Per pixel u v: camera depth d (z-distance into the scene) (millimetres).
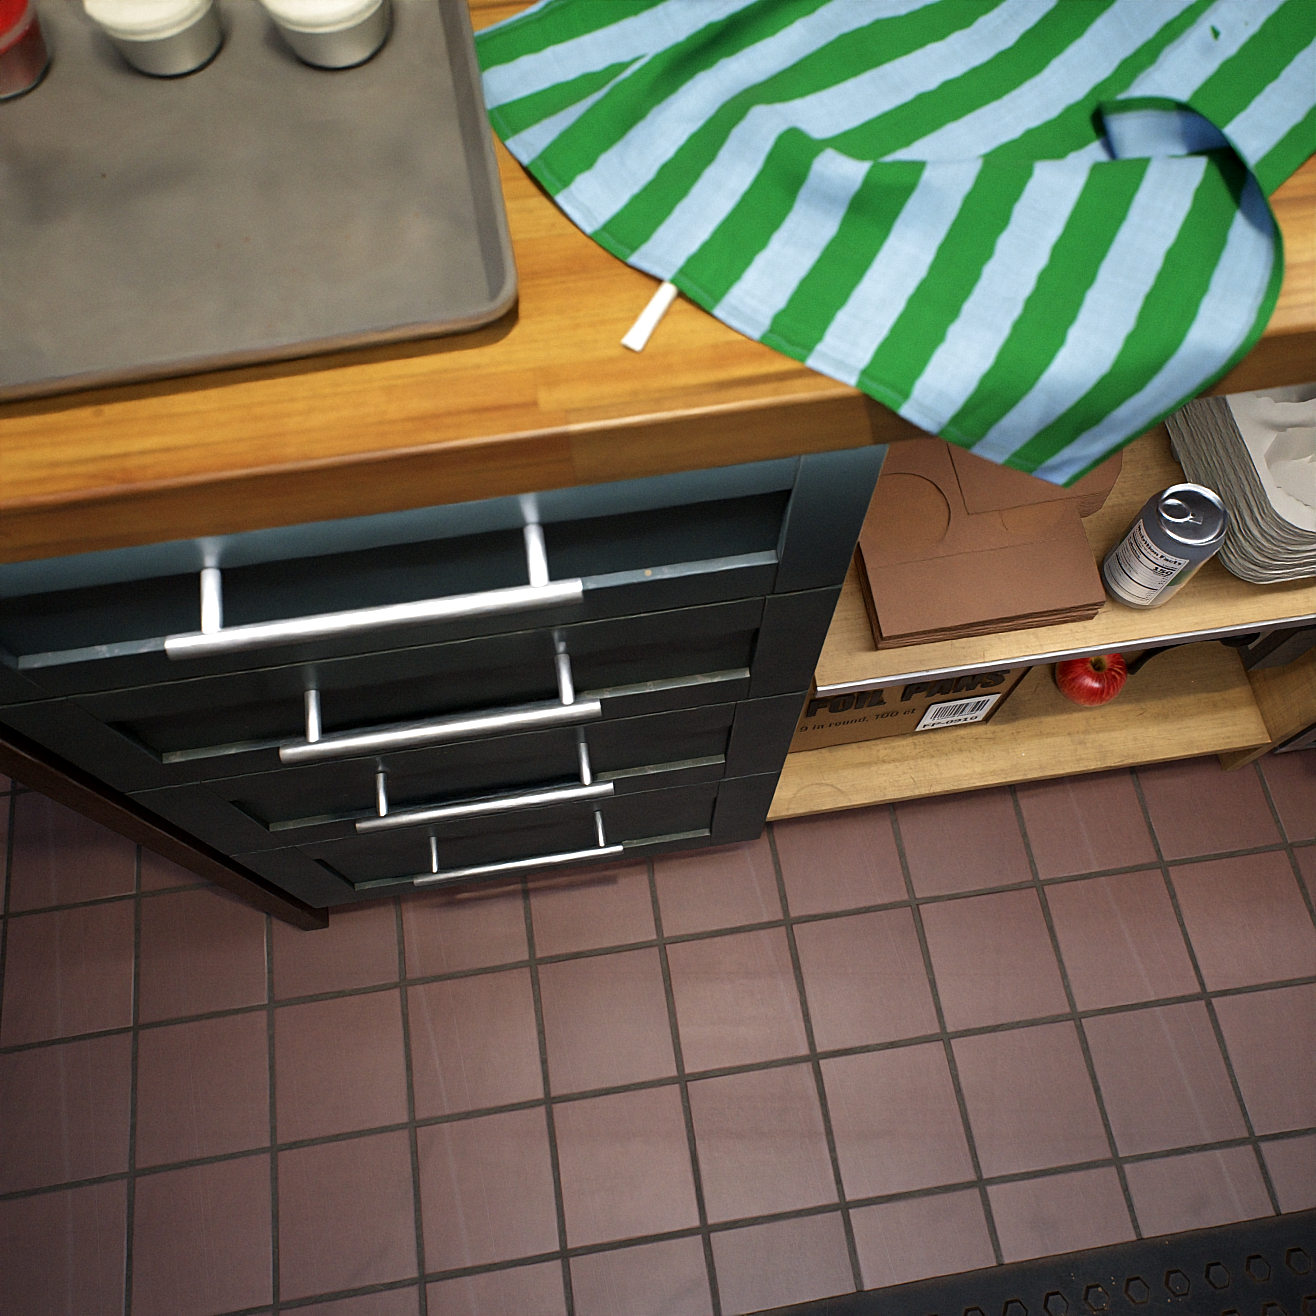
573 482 490
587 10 531
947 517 1008
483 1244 1305
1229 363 473
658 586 674
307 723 729
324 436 454
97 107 516
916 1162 1333
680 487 572
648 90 496
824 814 1484
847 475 587
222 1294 1290
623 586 667
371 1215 1317
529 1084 1367
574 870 1460
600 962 1418
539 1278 1293
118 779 834
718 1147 1340
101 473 448
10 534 462
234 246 487
